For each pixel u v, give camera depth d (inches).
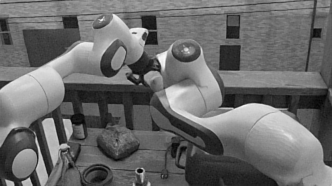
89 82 61.59
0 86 65.11
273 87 56.11
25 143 29.34
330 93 53.29
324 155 60.47
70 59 41.36
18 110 30.53
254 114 24.50
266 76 59.23
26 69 67.72
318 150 21.00
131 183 52.13
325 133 58.36
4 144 28.72
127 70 64.58
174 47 32.78
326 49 55.66
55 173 52.33
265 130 22.80
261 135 22.82
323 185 20.64
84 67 41.14
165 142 60.15
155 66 48.36
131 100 63.94
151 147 59.24
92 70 40.53
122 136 57.33
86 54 40.67
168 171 53.90
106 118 65.77
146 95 63.79
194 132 27.36
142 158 56.95
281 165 21.02
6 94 30.57
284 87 55.80
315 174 20.97
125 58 41.24
